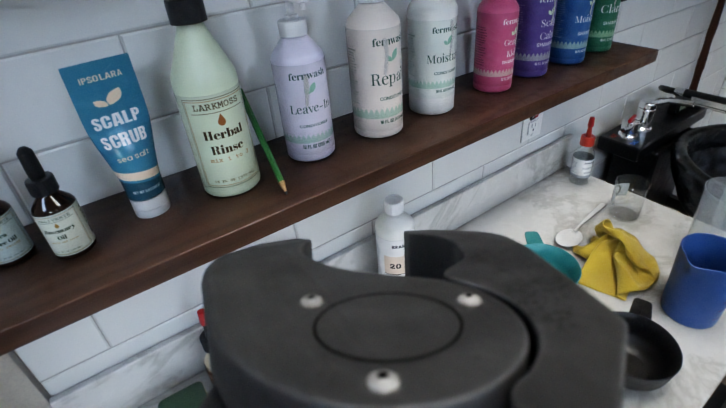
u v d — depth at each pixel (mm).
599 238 826
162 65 484
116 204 488
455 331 64
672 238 869
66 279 385
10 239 396
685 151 1083
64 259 410
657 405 587
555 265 796
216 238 422
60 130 450
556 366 54
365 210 776
